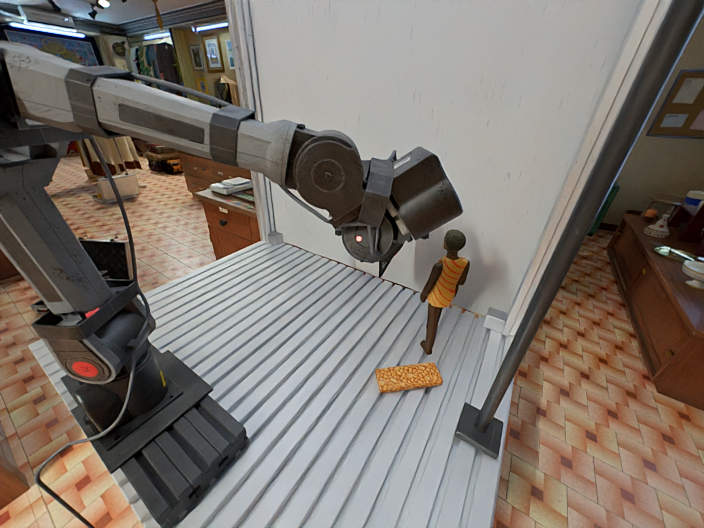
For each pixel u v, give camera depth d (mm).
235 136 214
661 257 1914
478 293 657
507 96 482
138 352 371
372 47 569
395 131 610
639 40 352
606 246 3083
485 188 560
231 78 6094
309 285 780
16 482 1014
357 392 485
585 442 1261
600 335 1861
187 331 604
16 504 1018
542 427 1313
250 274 803
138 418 386
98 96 200
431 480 375
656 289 1778
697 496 1100
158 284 2218
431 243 672
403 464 391
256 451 400
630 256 2382
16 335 1716
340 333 608
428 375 503
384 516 341
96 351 308
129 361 355
